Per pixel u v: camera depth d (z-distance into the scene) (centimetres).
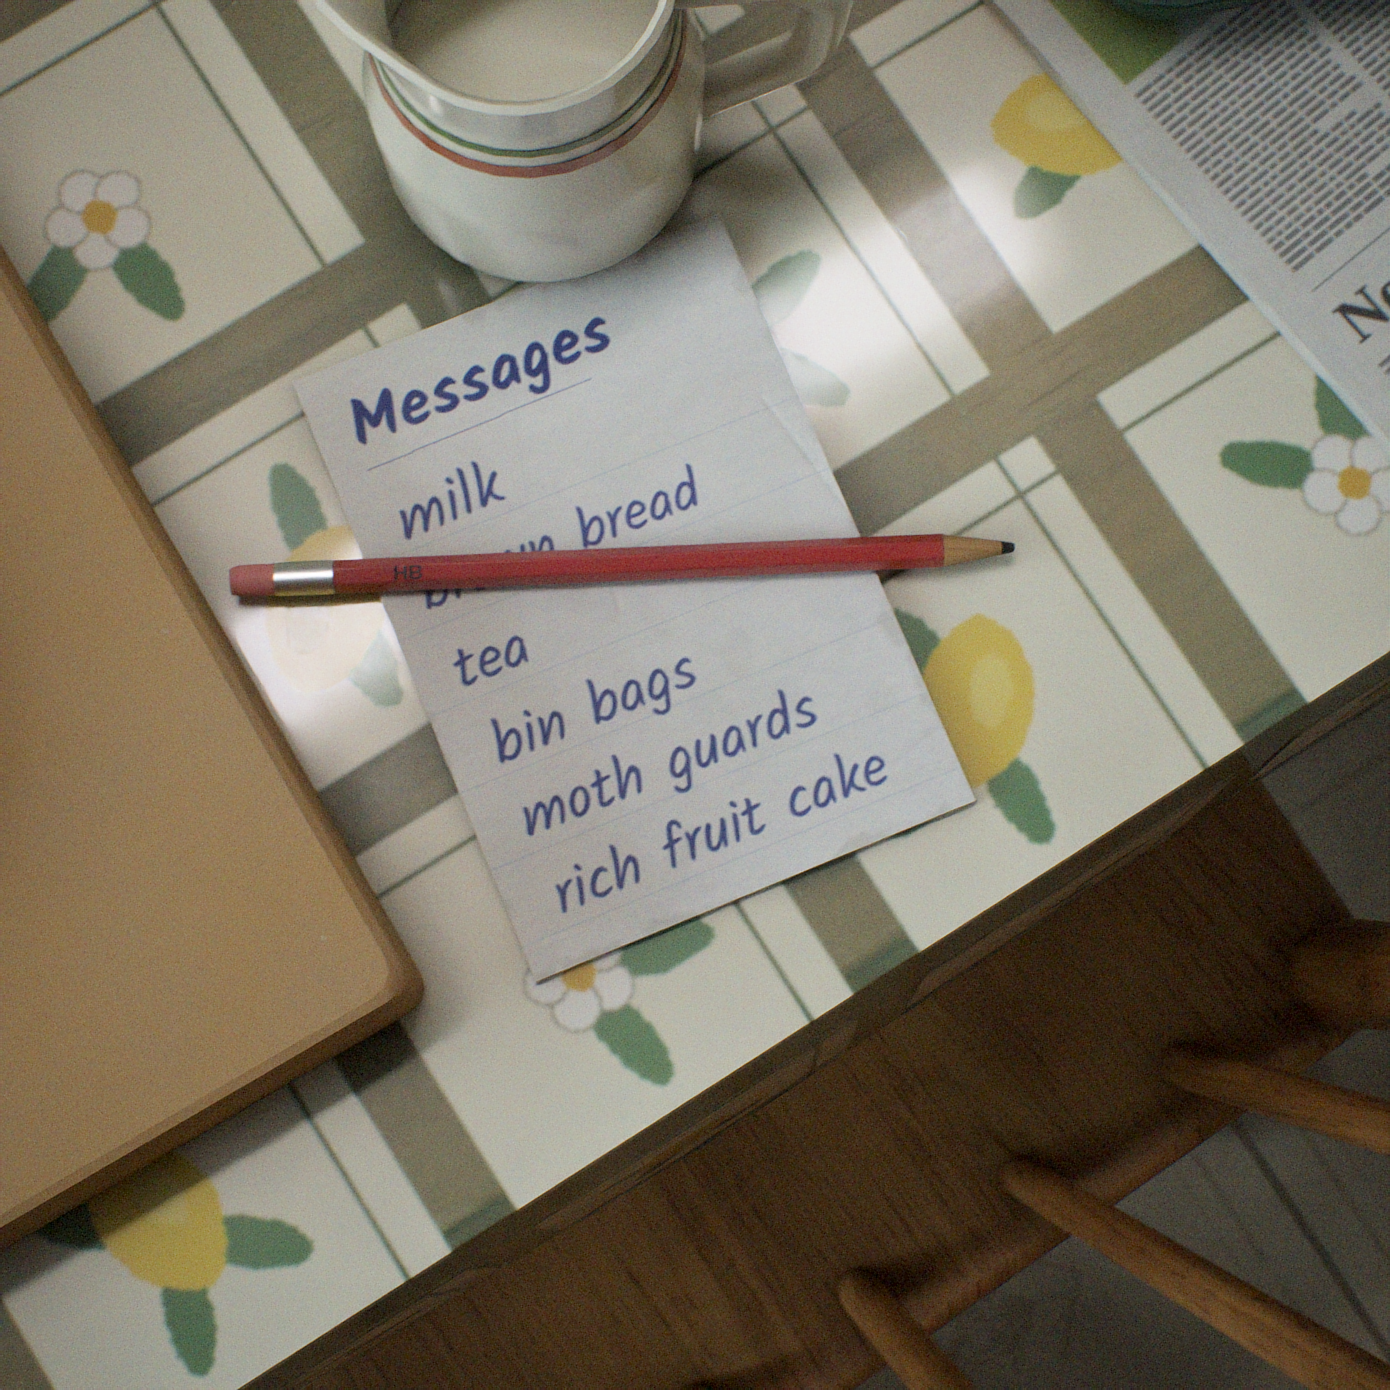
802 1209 92.1
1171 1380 135.5
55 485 62.4
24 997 60.5
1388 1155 73.3
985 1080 92.8
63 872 60.9
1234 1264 136.4
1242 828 94.2
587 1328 91.5
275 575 64.6
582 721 64.7
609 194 61.6
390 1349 91.4
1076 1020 93.2
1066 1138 92.5
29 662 61.7
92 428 62.7
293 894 60.9
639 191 62.3
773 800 64.4
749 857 64.2
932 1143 92.5
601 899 64.0
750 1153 92.5
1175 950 93.5
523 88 63.6
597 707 64.8
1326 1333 62.2
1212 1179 137.1
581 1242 92.0
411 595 65.2
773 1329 91.5
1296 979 92.2
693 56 61.6
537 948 63.8
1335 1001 88.6
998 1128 92.6
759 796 64.4
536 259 64.2
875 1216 92.1
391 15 63.5
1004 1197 92.2
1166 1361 135.6
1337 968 88.0
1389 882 139.5
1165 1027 93.1
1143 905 93.8
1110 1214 79.8
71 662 61.7
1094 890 93.9
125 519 62.3
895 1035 93.1
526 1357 91.4
